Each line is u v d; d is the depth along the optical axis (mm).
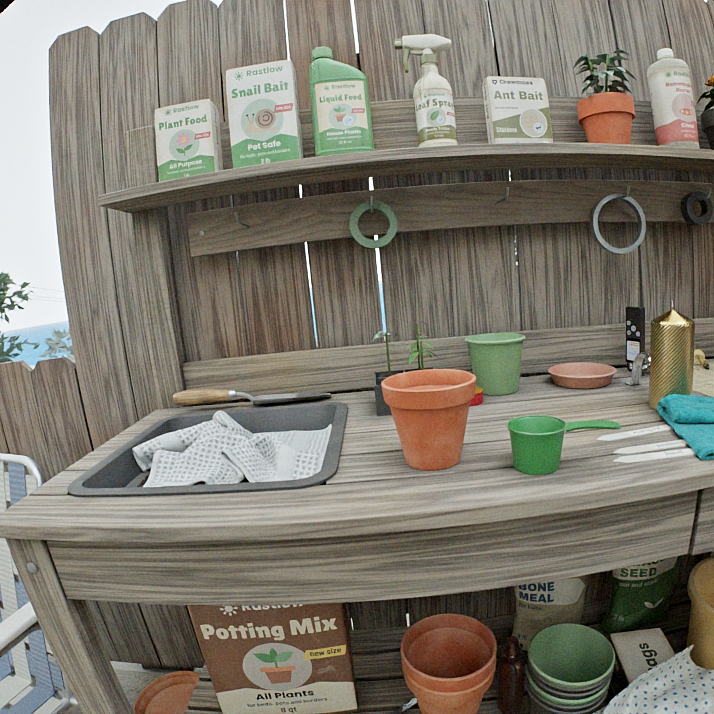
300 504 472
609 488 427
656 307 972
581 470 476
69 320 1002
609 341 929
